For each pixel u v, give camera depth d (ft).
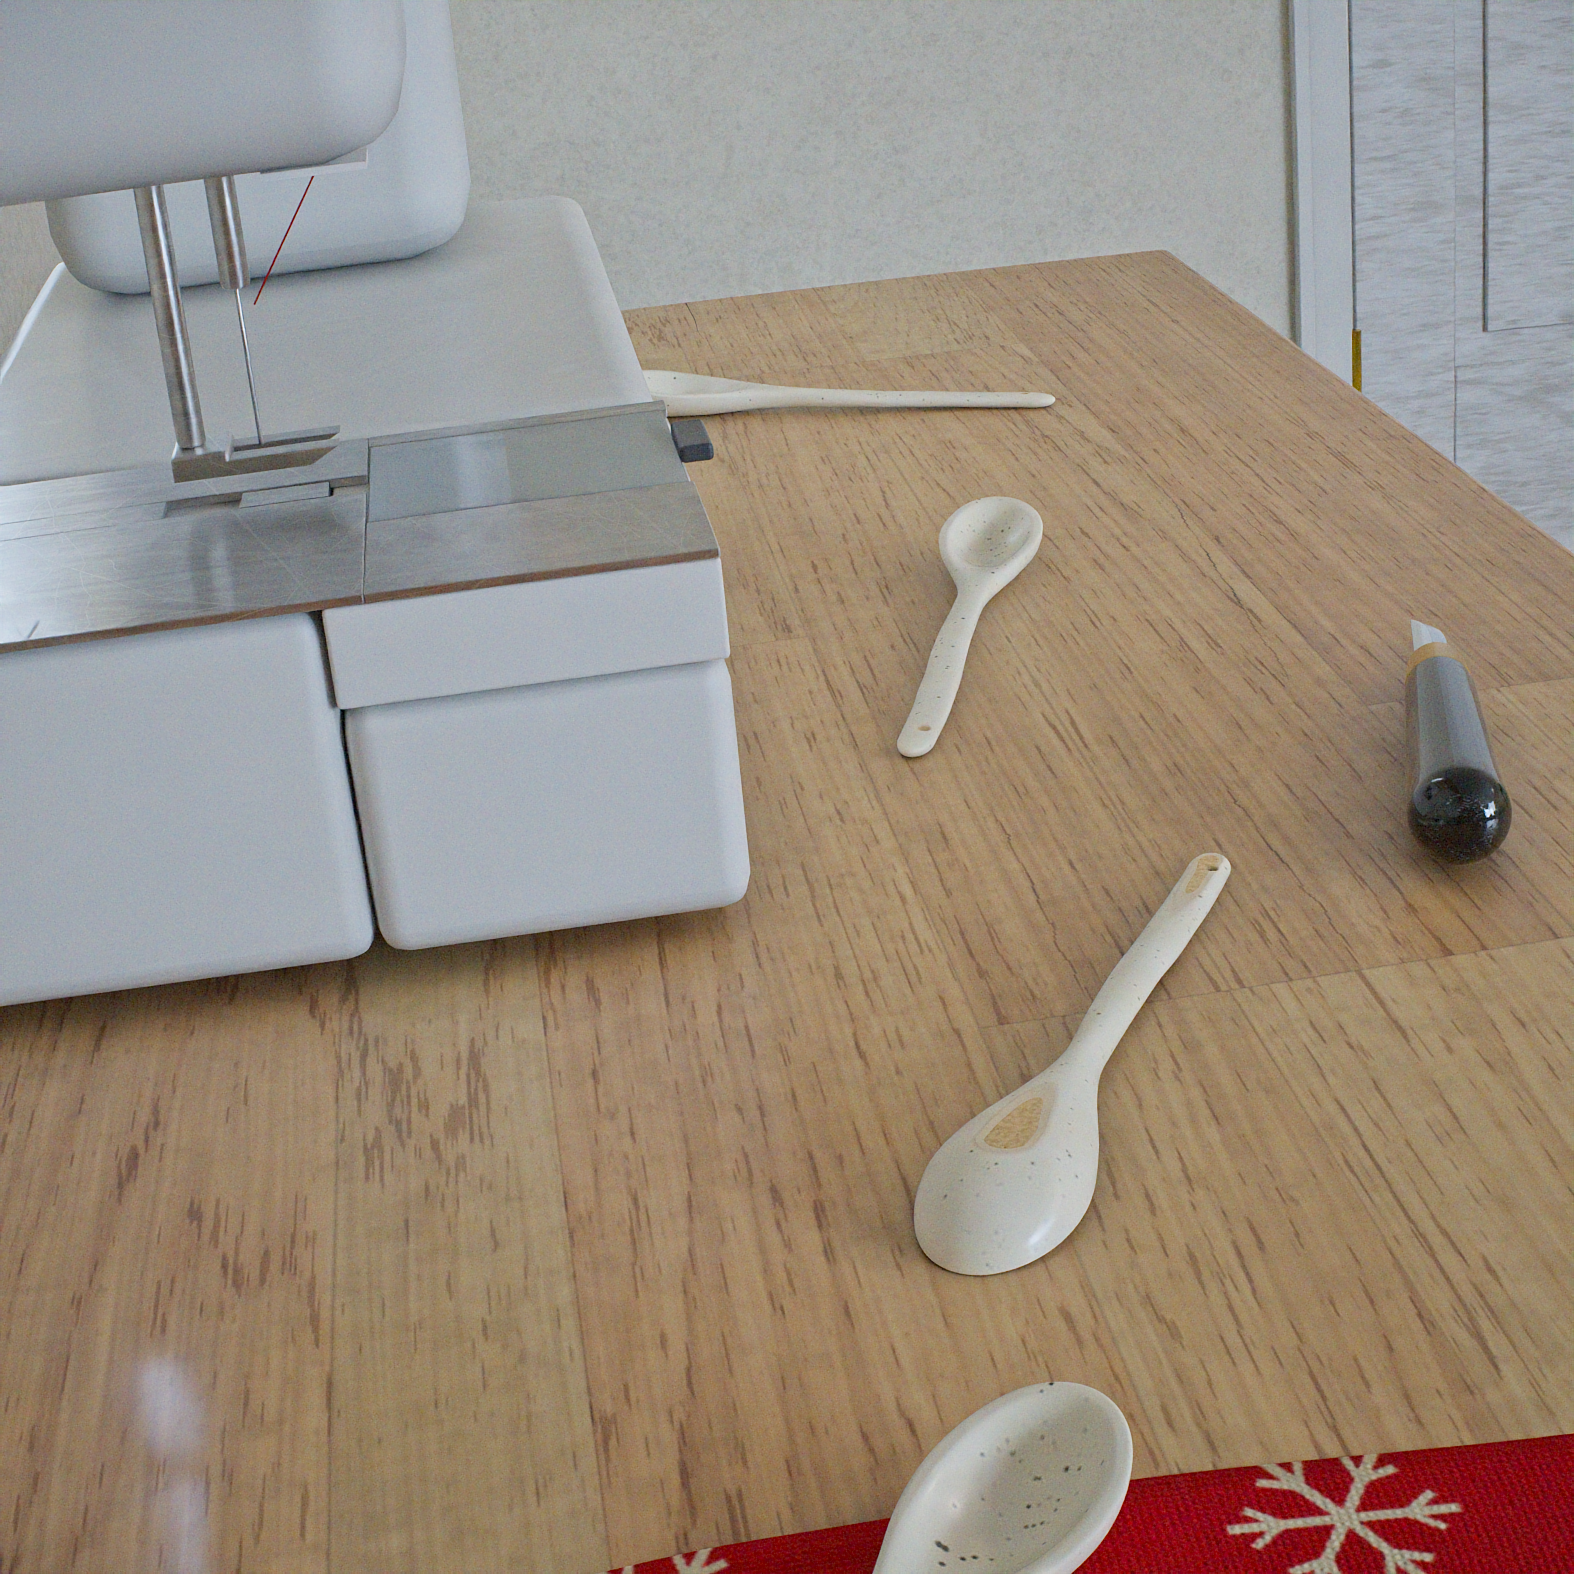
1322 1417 1.143
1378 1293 1.224
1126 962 1.508
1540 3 8.010
